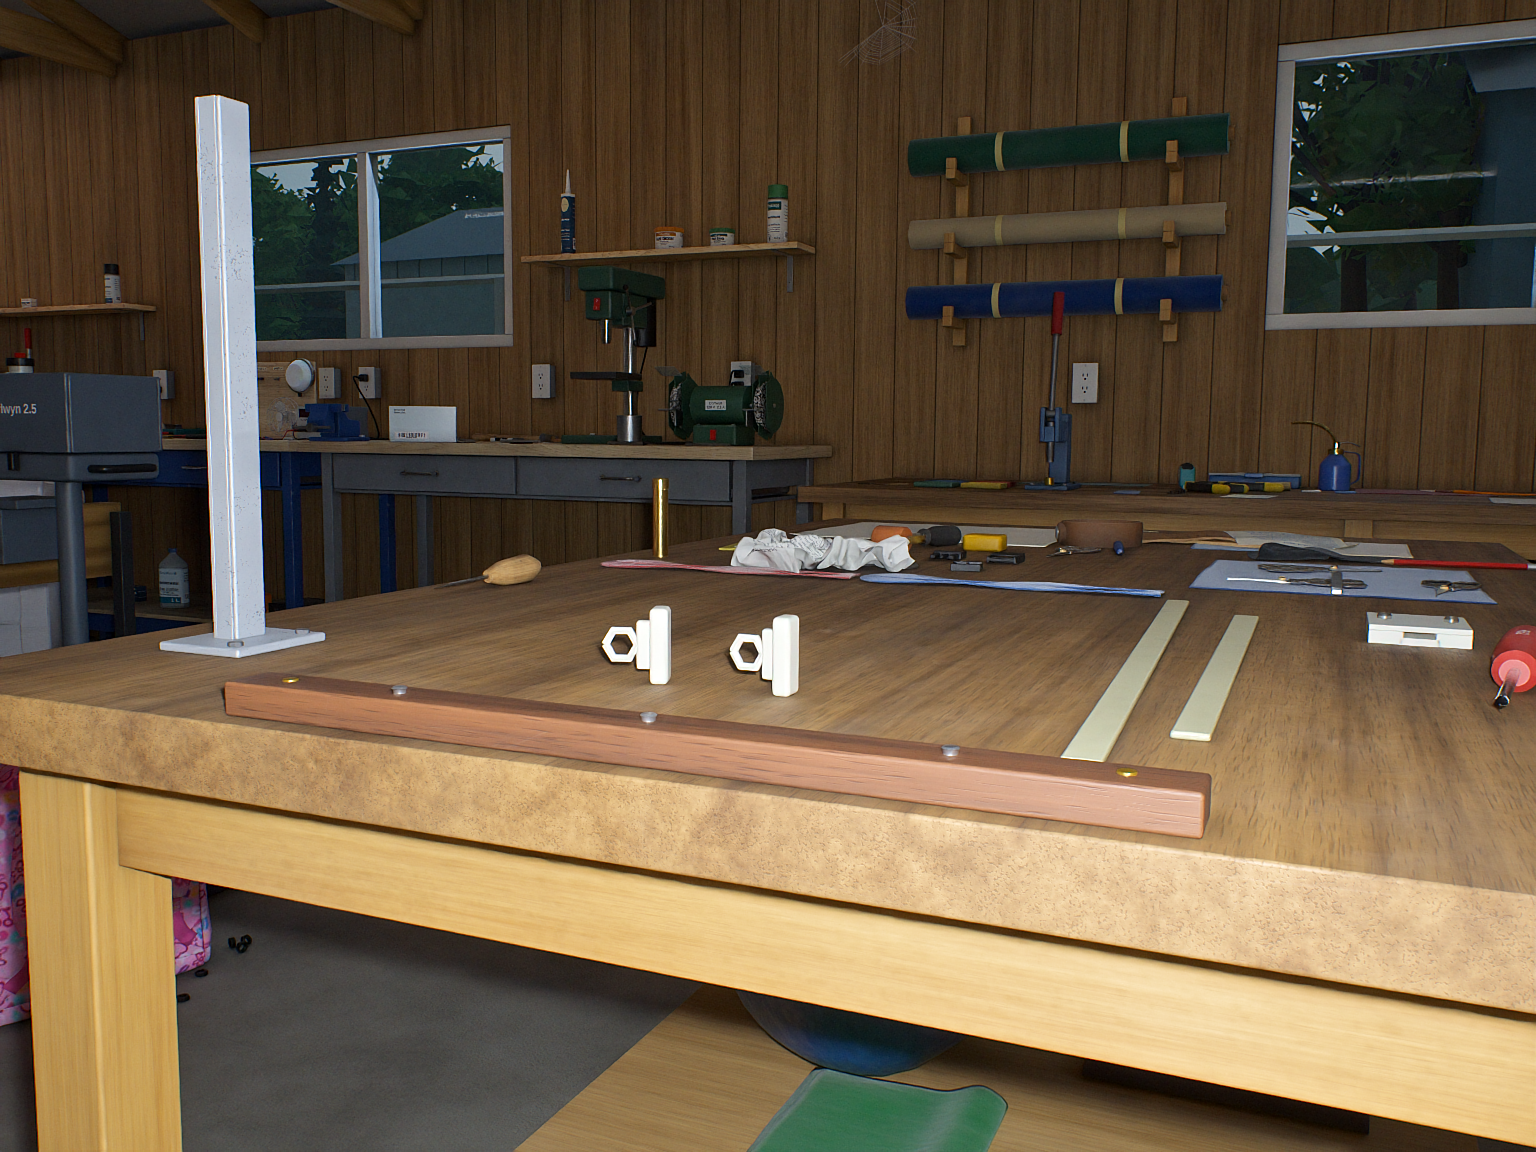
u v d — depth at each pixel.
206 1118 1.776
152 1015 0.817
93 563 2.780
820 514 4.347
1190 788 0.478
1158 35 3.783
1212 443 3.825
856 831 0.514
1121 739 0.630
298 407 4.788
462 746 0.605
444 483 4.230
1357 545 1.666
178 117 5.332
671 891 0.632
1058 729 0.650
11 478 2.495
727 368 4.436
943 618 1.033
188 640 0.861
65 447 2.416
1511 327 3.491
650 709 0.688
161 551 5.596
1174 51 3.769
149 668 0.793
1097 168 3.886
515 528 4.847
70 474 2.428
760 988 0.617
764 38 4.273
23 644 4.212
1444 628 0.911
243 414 0.859
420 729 0.615
